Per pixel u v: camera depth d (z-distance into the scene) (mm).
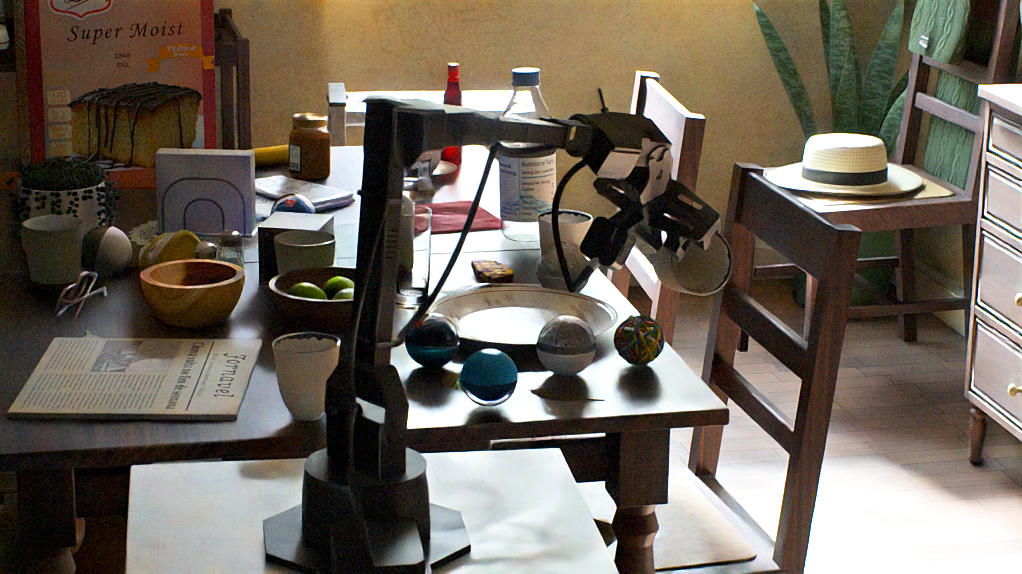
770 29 5564
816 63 5810
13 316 2971
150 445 2505
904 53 5786
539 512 2297
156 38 3659
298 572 2141
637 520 2741
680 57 5724
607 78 5697
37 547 2573
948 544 4197
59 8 3587
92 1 3604
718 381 3233
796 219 2986
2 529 2855
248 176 3351
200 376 2714
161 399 2630
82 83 3632
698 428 3280
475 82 5624
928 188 5035
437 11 5550
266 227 3098
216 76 5475
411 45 5560
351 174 3786
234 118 5515
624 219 2398
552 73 5661
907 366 5234
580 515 2291
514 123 2201
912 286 5380
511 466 2424
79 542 2907
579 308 2998
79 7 3599
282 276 2962
